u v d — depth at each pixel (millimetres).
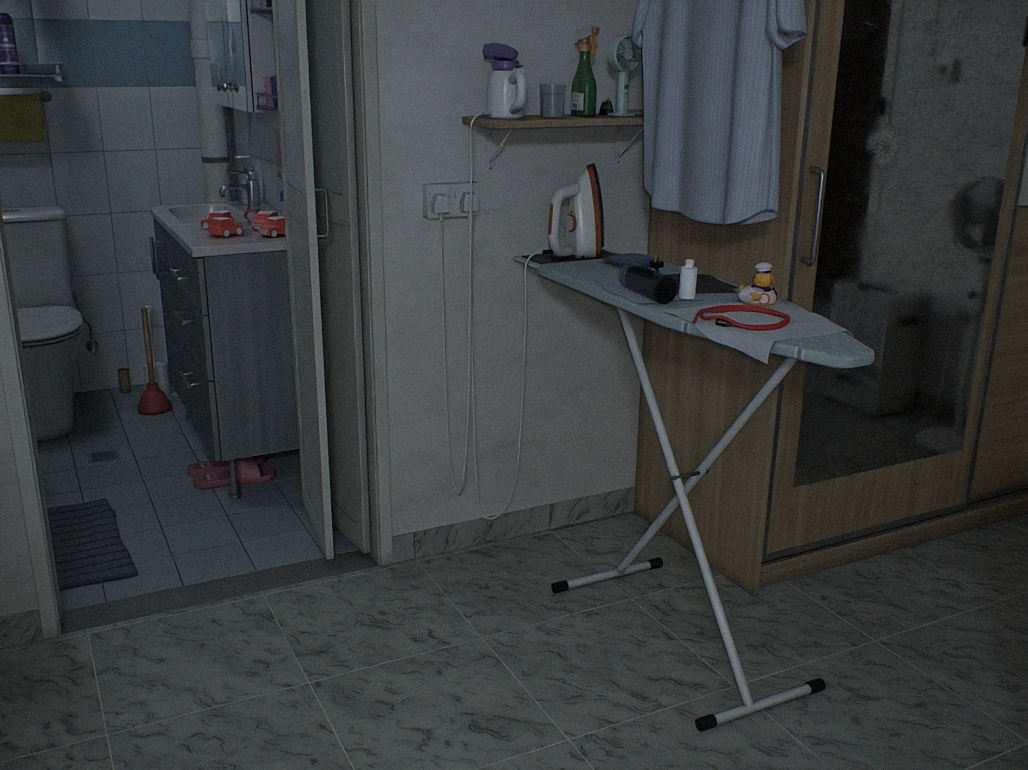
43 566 2481
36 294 3988
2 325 2283
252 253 3102
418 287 2722
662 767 2109
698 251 2783
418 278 2715
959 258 2759
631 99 2845
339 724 2233
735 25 2227
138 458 3657
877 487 2884
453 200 2658
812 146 2423
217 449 3235
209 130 4141
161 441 3816
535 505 3105
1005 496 3196
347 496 3006
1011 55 2626
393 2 2473
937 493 3013
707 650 2522
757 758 2138
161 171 4230
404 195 2629
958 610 2713
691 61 2368
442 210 2626
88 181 4117
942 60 2525
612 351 3066
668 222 2890
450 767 2103
